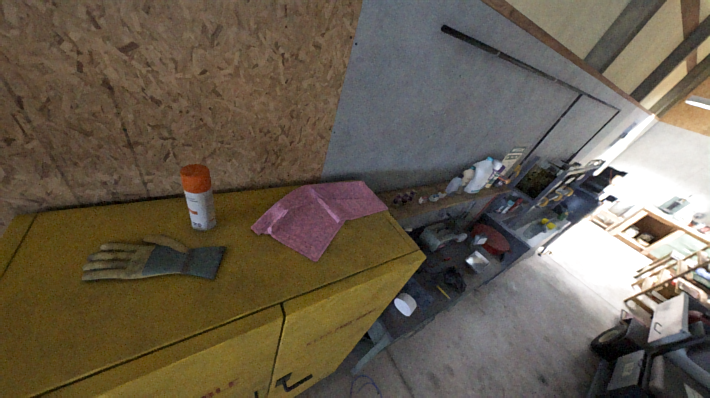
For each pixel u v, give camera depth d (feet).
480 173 5.004
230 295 1.773
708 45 11.231
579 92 5.576
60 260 1.651
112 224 1.970
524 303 9.668
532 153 7.301
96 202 2.096
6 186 1.726
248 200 2.639
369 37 2.329
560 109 6.048
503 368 7.250
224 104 2.084
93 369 1.274
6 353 1.235
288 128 2.554
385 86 2.822
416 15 2.420
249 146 2.467
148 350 1.399
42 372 1.216
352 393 5.733
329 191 3.158
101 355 1.326
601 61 5.663
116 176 2.038
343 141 3.073
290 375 3.250
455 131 4.261
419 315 4.730
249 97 2.148
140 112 1.827
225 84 1.986
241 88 2.066
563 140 8.038
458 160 5.094
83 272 1.630
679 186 15.941
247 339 1.691
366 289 2.353
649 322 10.845
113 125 1.798
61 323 1.388
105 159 1.917
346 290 2.088
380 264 2.448
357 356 5.898
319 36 2.100
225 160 2.438
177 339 1.477
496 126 4.919
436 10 2.494
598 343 8.404
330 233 2.556
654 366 6.028
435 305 5.024
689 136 15.379
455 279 5.526
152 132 1.955
